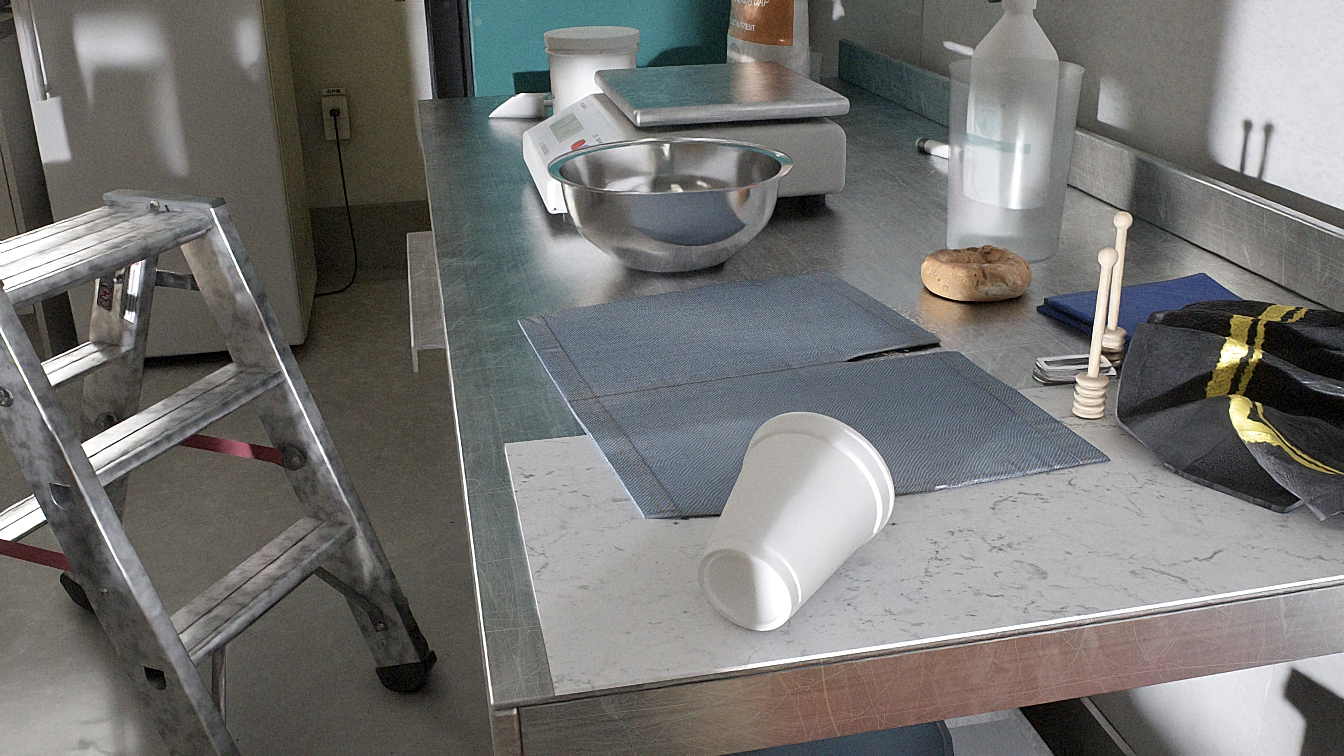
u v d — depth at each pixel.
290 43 3.630
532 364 0.897
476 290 1.056
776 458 0.596
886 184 1.372
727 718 0.562
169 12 2.907
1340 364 0.789
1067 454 0.734
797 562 0.559
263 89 3.016
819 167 1.265
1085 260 1.103
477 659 2.027
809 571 0.564
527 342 0.938
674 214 1.018
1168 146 1.256
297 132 3.599
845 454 0.597
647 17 2.234
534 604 0.606
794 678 0.561
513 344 0.935
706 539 0.656
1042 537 0.651
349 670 2.004
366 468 2.682
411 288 1.229
